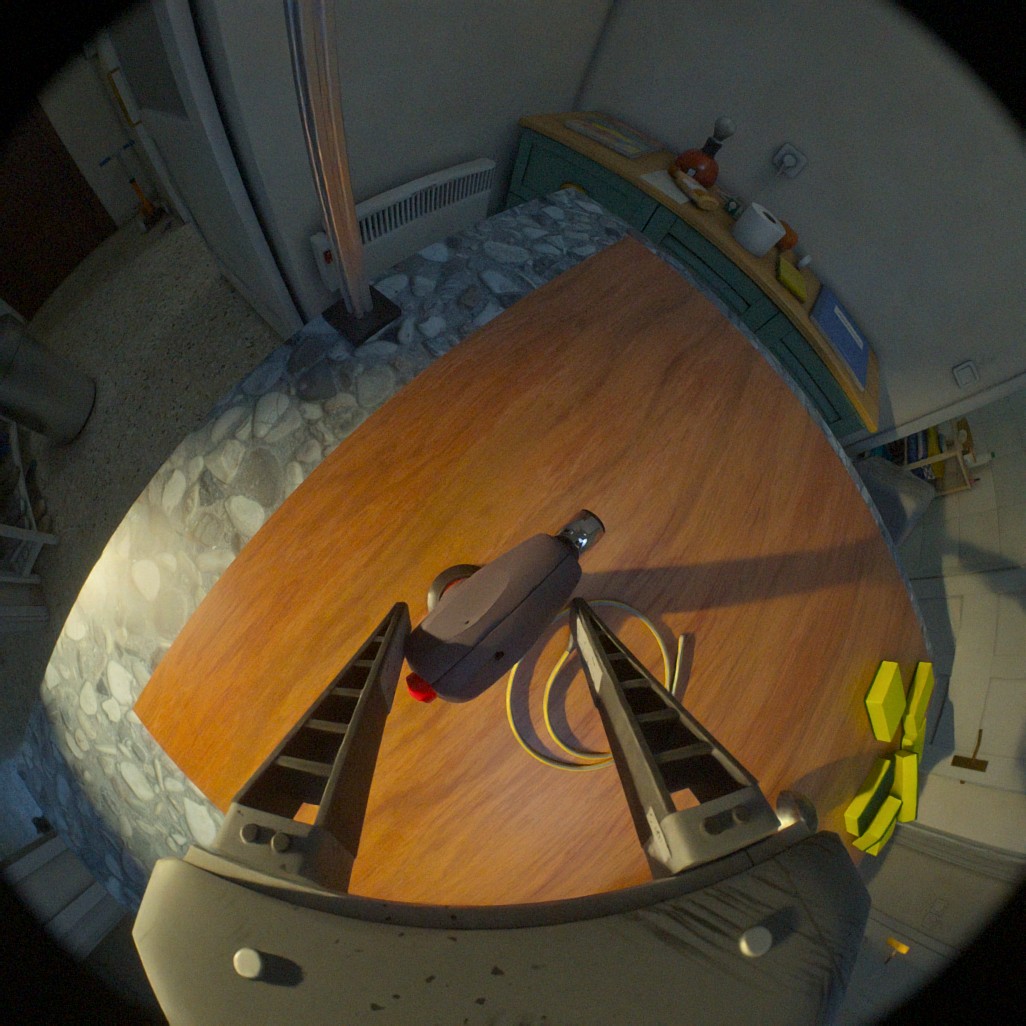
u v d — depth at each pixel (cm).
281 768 5.7
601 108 67.1
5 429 64.4
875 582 39.1
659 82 49.7
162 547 21.9
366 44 24.3
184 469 23.7
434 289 32.4
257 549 24.0
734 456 35.5
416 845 21.1
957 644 63.9
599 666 10.0
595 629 12.4
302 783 5.9
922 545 113.0
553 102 64.8
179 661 20.2
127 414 94.4
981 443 89.8
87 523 81.5
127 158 67.3
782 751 29.7
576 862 23.1
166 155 41.9
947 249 30.2
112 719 16.3
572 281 35.9
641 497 31.7
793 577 34.4
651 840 5.3
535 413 31.2
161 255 109.2
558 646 27.5
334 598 24.7
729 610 31.5
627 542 30.5
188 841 15.3
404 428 28.5
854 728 33.1
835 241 56.8
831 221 53.3
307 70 6.8
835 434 70.9
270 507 25.2
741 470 35.4
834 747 31.6
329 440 27.3
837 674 33.8
